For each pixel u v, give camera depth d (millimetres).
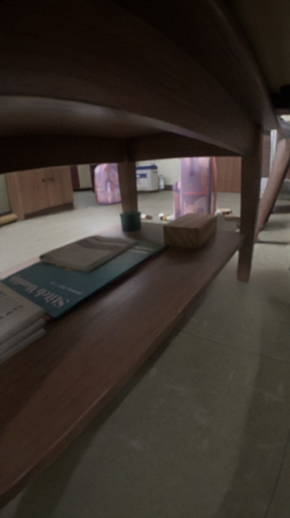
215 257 389
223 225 1154
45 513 106
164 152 539
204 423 238
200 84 169
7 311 197
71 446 196
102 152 516
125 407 258
